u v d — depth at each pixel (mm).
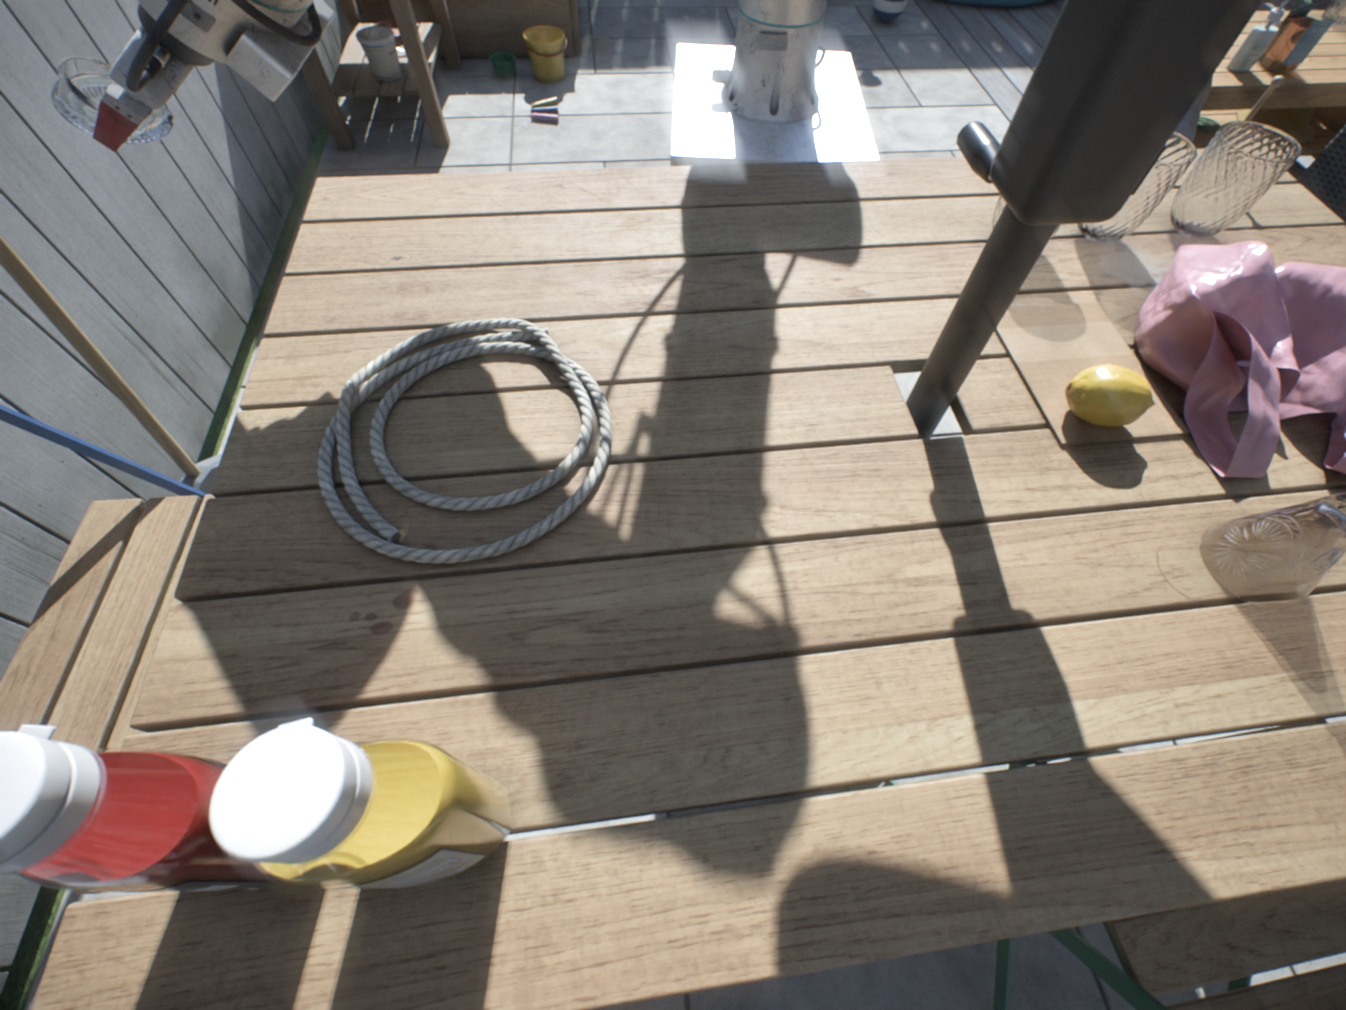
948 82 2510
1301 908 603
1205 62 316
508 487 504
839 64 1060
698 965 340
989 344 619
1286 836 387
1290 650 454
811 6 838
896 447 543
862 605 460
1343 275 552
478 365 576
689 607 454
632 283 647
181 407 1294
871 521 501
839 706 419
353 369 567
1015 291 456
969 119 2352
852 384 582
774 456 532
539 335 572
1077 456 546
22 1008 873
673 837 373
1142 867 375
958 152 2218
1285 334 561
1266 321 564
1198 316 554
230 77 1577
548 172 752
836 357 600
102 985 326
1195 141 2068
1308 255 722
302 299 614
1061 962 945
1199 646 453
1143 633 457
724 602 457
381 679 417
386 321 602
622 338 603
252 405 541
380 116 2194
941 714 419
